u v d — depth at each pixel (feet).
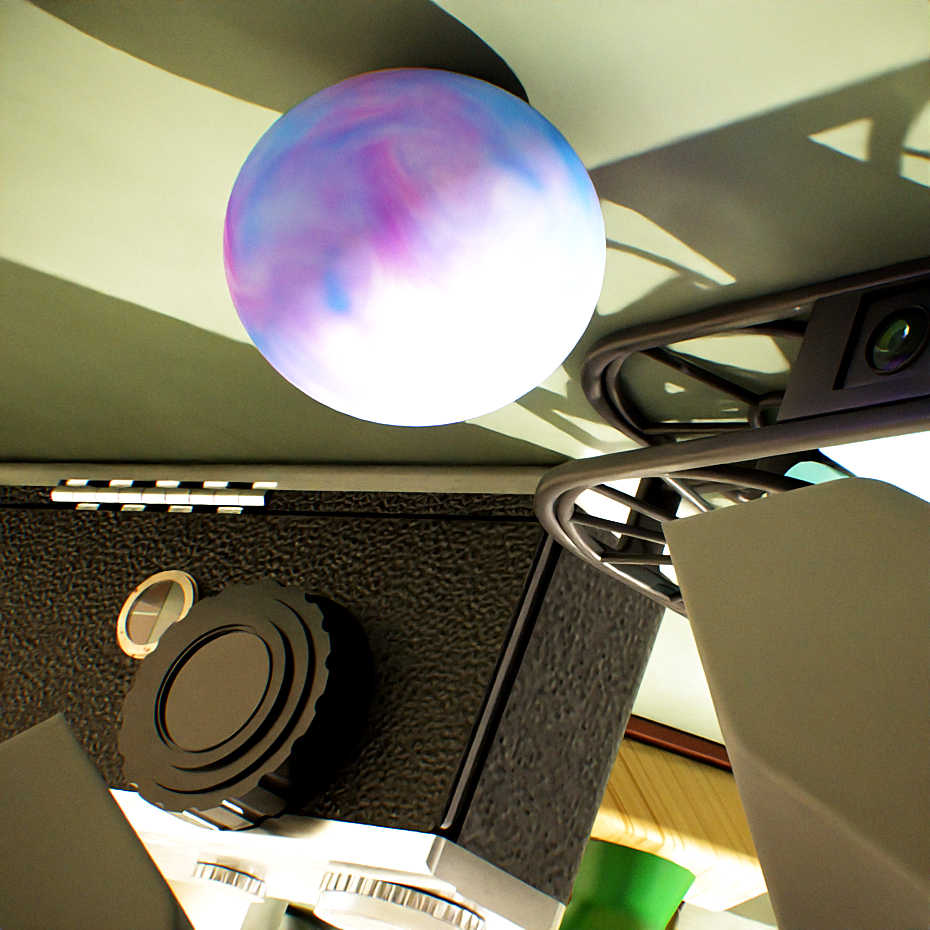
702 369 0.857
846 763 0.344
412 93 0.662
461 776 0.935
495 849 0.949
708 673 0.377
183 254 0.904
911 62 0.631
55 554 1.159
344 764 0.971
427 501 1.025
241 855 1.007
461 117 0.658
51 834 0.386
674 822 1.333
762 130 0.688
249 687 0.985
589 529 0.993
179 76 0.764
